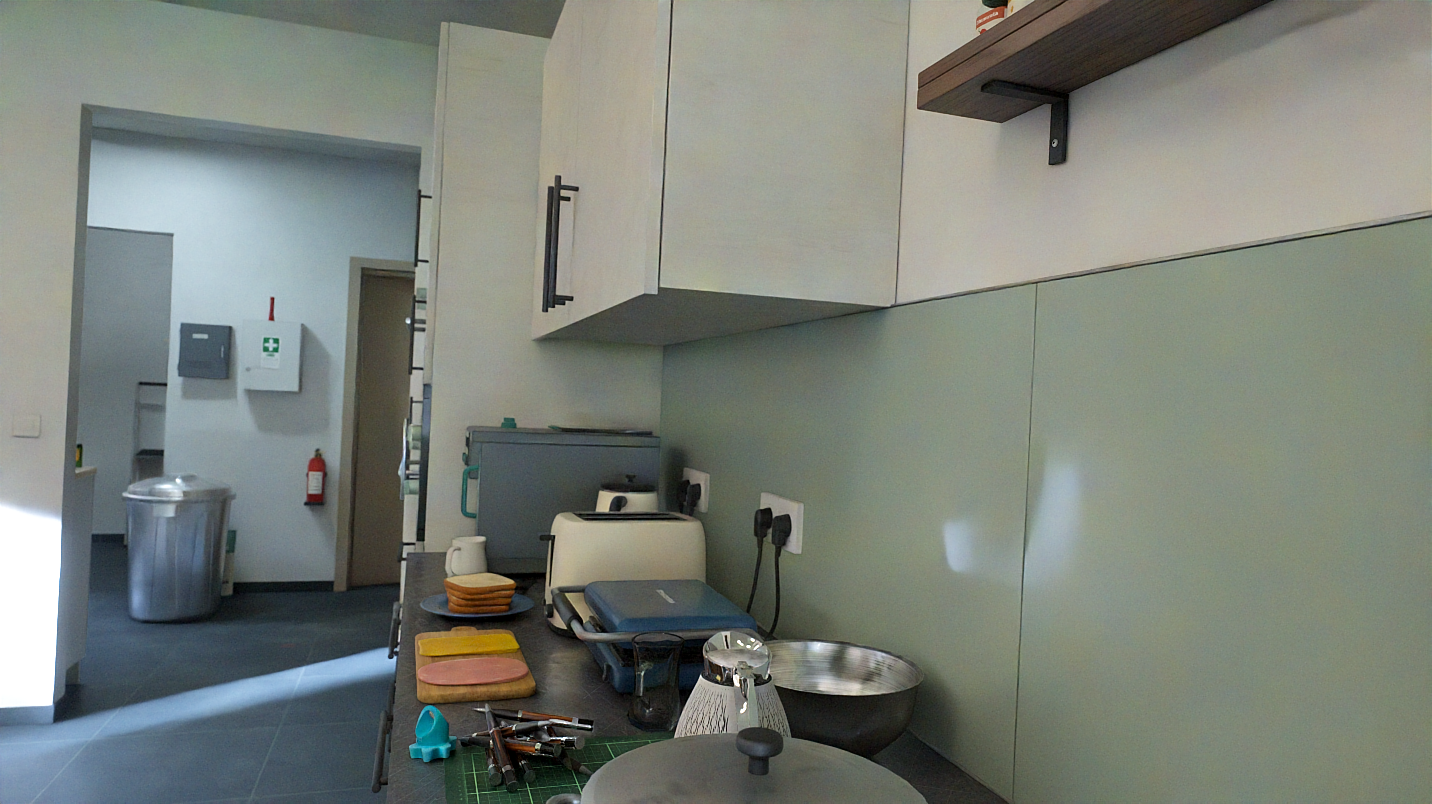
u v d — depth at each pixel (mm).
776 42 1157
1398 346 581
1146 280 787
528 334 2247
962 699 1018
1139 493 783
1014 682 933
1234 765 682
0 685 3274
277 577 5529
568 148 1777
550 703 1161
